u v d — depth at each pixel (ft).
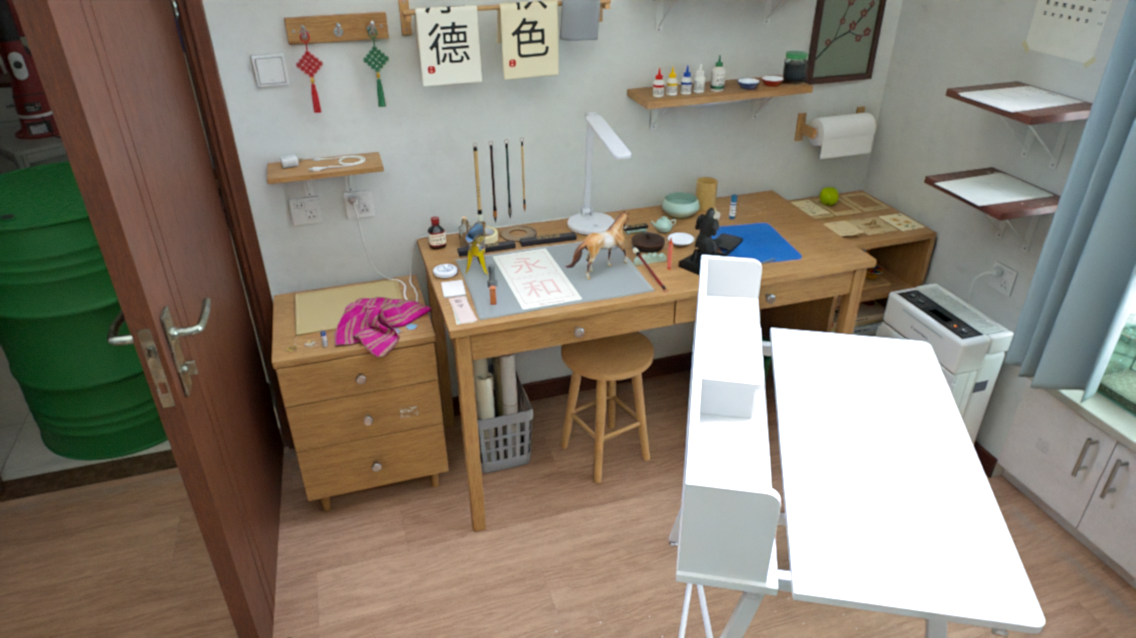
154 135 5.267
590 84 7.883
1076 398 7.181
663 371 10.075
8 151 10.414
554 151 8.126
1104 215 6.100
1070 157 6.868
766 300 7.338
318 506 8.092
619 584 7.187
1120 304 6.310
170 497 8.226
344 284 8.143
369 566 7.396
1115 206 6.055
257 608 6.262
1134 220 6.116
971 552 4.301
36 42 3.764
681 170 8.710
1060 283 6.628
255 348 7.967
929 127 8.423
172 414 4.966
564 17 7.172
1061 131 6.894
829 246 7.792
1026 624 3.894
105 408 8.468
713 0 7.842
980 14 7.543
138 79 5.077
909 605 3.999
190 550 7.587
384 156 7.602
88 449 8.683
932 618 3.983
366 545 7.624
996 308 7.941
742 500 3.863
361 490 8.293
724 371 5.303
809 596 4.067
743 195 8.996
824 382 5.710
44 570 7.387
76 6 4.090
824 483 4.786
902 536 4.406
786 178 9.205
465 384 6.824
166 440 9.024
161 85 5.668
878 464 4.932
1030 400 7.689
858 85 8.870
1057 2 6.744
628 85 8.014
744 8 7.986
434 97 7.467
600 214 8.389
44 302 7.716
